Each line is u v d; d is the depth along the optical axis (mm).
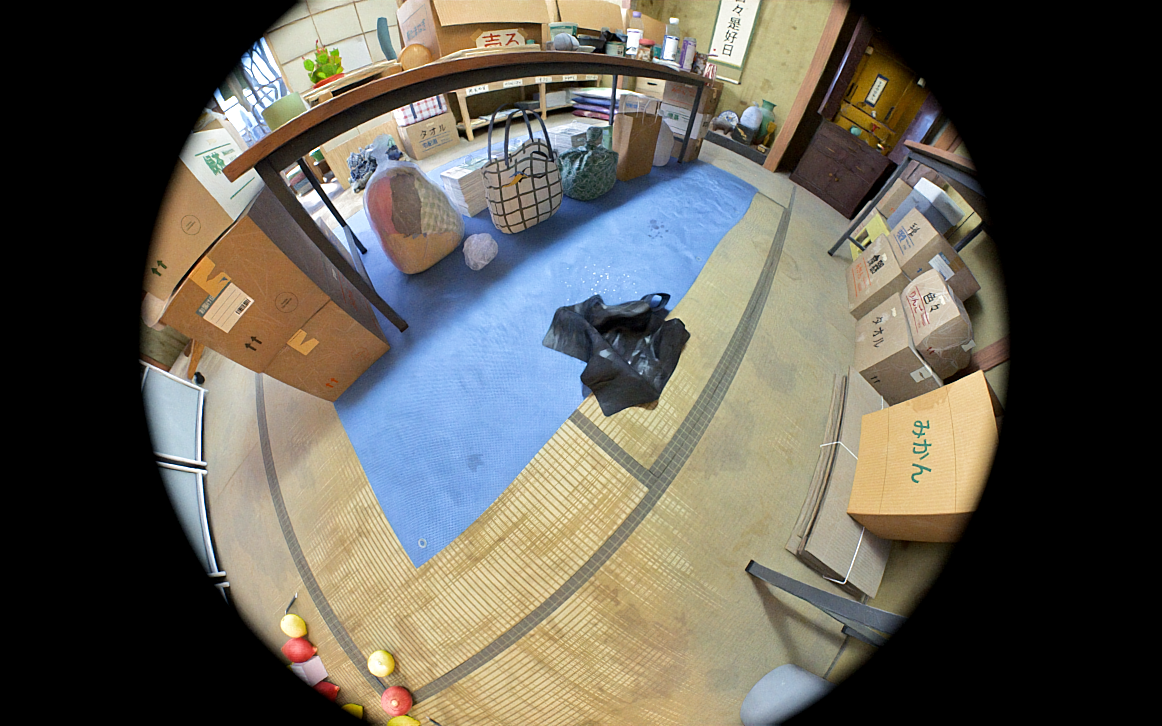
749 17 790
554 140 969
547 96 1683
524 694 186
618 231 817
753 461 441
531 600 310
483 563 344
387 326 607
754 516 378
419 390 517
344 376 478
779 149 1293
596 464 454
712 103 935
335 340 411
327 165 1670
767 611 255
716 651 224
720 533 369
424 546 344
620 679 211
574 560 357
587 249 760
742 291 697
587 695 189
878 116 663
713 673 193
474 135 1589
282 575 213
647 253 759
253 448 369
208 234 113
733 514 387
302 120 144
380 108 237
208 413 372
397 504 382
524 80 1363
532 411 505
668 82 933
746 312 653
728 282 714
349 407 481
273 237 216
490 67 308
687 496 415
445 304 646
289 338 308
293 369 342
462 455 449
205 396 402
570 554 363
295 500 333
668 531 381
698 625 266
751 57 1103
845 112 823
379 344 528
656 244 786
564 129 967
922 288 324
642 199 950
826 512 304
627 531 385
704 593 304
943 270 277
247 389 462
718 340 602
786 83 1083
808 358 574
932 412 193
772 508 381
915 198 445
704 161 1332
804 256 843
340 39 479
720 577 318
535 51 307
